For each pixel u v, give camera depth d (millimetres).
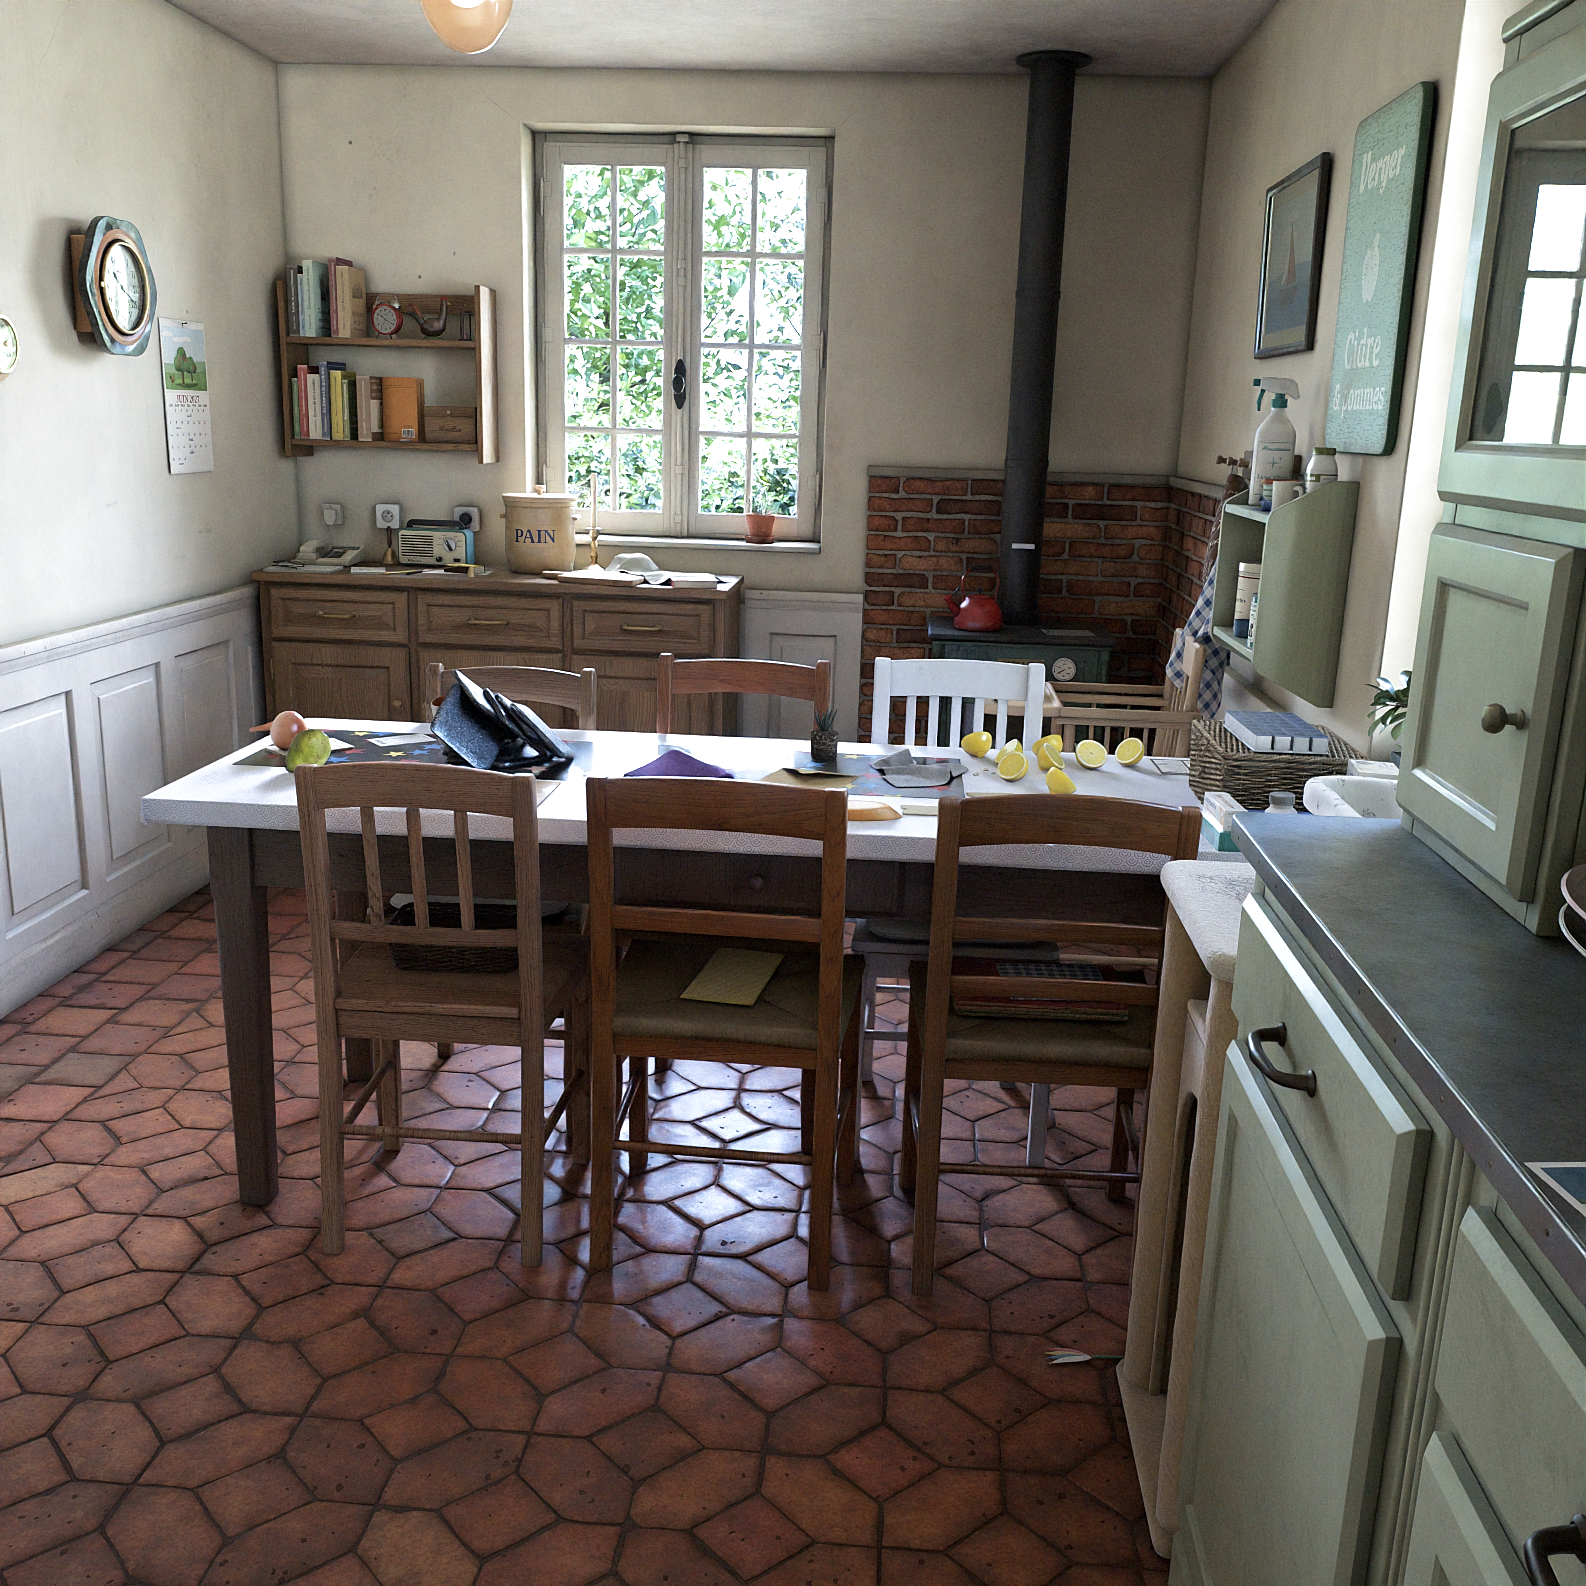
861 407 4948
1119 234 4757
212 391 4499
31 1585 1860
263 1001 2670
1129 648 5047
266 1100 2711
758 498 5118
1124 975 2770
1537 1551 768
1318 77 3353
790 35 4272
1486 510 1436
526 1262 2582
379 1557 1922
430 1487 2050
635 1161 2934
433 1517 1994
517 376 5011
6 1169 2852
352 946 3188
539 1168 2553
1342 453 3021
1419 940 1264
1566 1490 809
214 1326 2390
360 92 4832
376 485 5138
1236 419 4036
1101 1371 2350
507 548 4910
